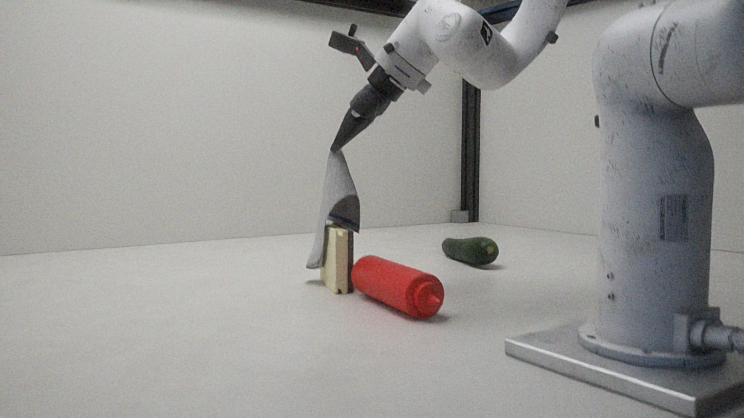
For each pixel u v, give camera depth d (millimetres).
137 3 1342
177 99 1403
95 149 1313
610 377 521
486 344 650
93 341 658
